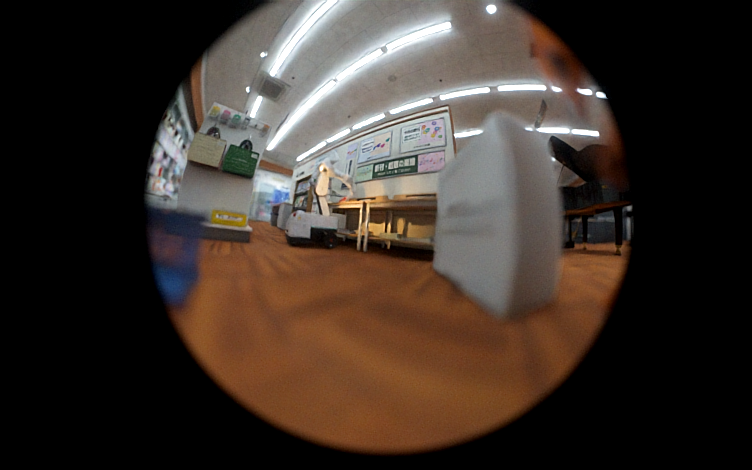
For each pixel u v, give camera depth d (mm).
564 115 1828
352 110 3746
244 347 128
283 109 3313
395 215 2158
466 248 657
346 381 142
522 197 370
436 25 1178
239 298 271
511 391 77
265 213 6623
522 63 1294
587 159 116
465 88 2520
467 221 666
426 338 283
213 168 789
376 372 173
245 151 1019
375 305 458
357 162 2771
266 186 6855
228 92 1869
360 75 2508
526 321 260
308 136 5012
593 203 758
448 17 977
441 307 450
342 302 448
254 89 2185
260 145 1237
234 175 1025
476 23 929
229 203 997
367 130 2804
